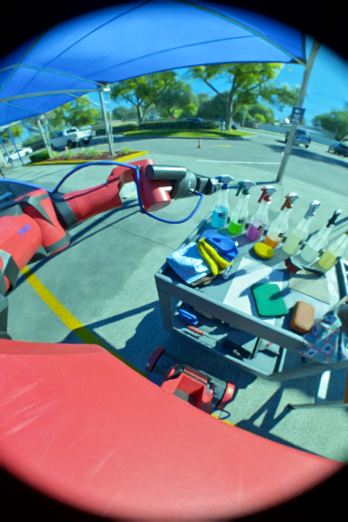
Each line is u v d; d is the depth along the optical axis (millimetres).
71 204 292
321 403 629
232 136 11305
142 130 16456
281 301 564
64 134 11497
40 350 56
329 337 395
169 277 686
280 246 805
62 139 11845
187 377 506
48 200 264
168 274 697
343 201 3267
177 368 585
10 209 205
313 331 447
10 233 174
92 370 57
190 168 4397
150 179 313
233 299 603
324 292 588
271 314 532
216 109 43073
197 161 5036
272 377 782
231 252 695
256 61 2214
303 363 1021
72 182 4189
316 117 35859
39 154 8245
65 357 57
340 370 918
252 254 767
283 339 483
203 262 664
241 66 8882
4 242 158
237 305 584
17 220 203
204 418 51
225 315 576
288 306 564
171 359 968
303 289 609
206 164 4751
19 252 184
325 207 2900
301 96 2116
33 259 257
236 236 865
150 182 336
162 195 343
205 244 659
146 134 12340
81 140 11643
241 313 530
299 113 2409
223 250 686
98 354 68
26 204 228
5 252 151
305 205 2892
